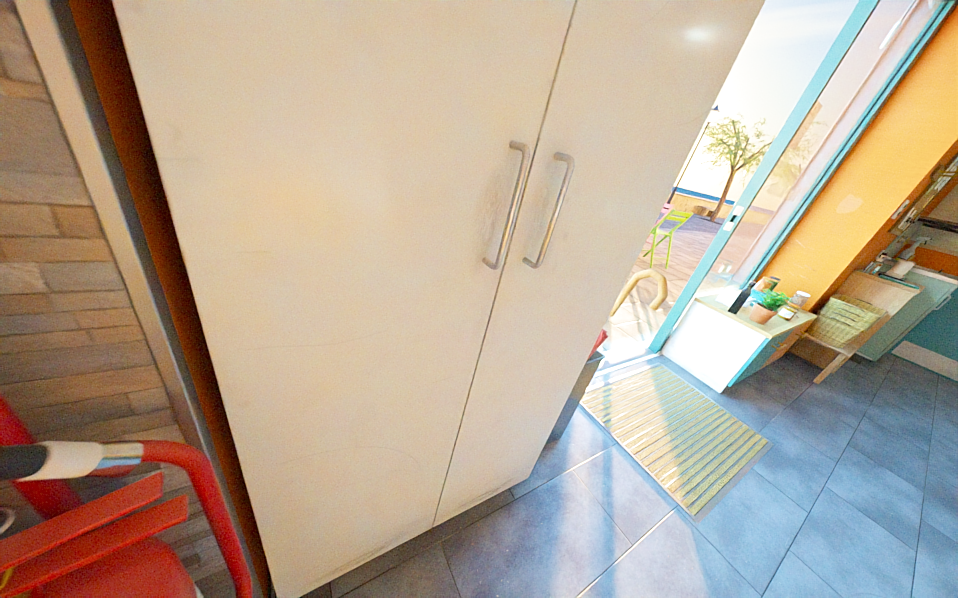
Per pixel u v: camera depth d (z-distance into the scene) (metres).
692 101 0.511
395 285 0.408
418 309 0.448
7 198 0.198
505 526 1.006
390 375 0.489
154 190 0.294
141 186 0.267
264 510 0.505
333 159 0.299
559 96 0.385
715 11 0.438
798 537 1.205
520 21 0.319
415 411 0.570
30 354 0.243
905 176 1.934
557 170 0.444
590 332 0.757
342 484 0.574
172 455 0.287
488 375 0.630
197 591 0.332
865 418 2.094
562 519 1.066
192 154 0.248
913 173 1.909
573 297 0.638
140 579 0.261
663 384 1.909
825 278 2.259
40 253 0.218
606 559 0.987
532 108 0.375
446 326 0.495
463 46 0.304
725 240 1.810
